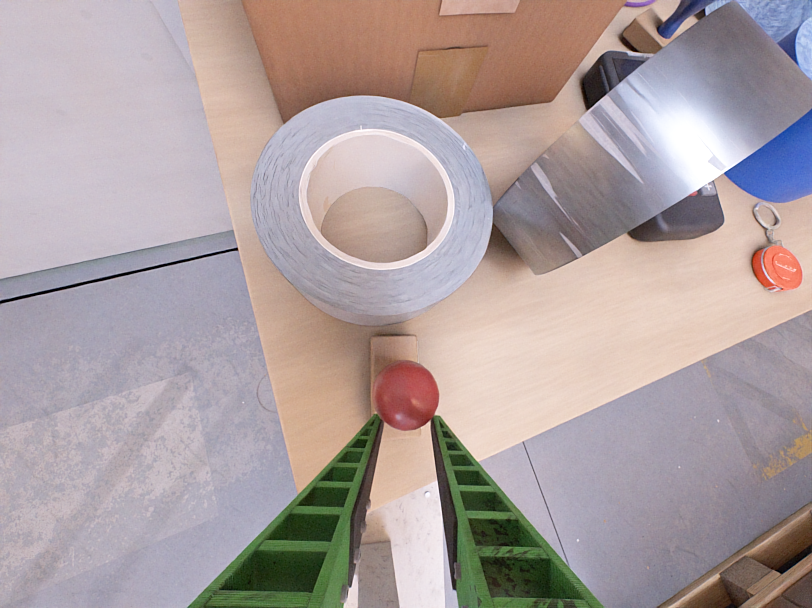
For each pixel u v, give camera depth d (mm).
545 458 1082
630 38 284
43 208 714
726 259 253
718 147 101
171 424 912
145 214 845
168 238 989
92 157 629
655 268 238
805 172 241
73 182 672
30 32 420
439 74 195
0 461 827
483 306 206
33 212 716
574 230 131
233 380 967
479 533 68
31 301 922
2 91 474
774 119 98
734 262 253
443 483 87
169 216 885
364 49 166
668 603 1032
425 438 180
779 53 105
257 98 212
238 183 196
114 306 956
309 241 144
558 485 1068
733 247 257
